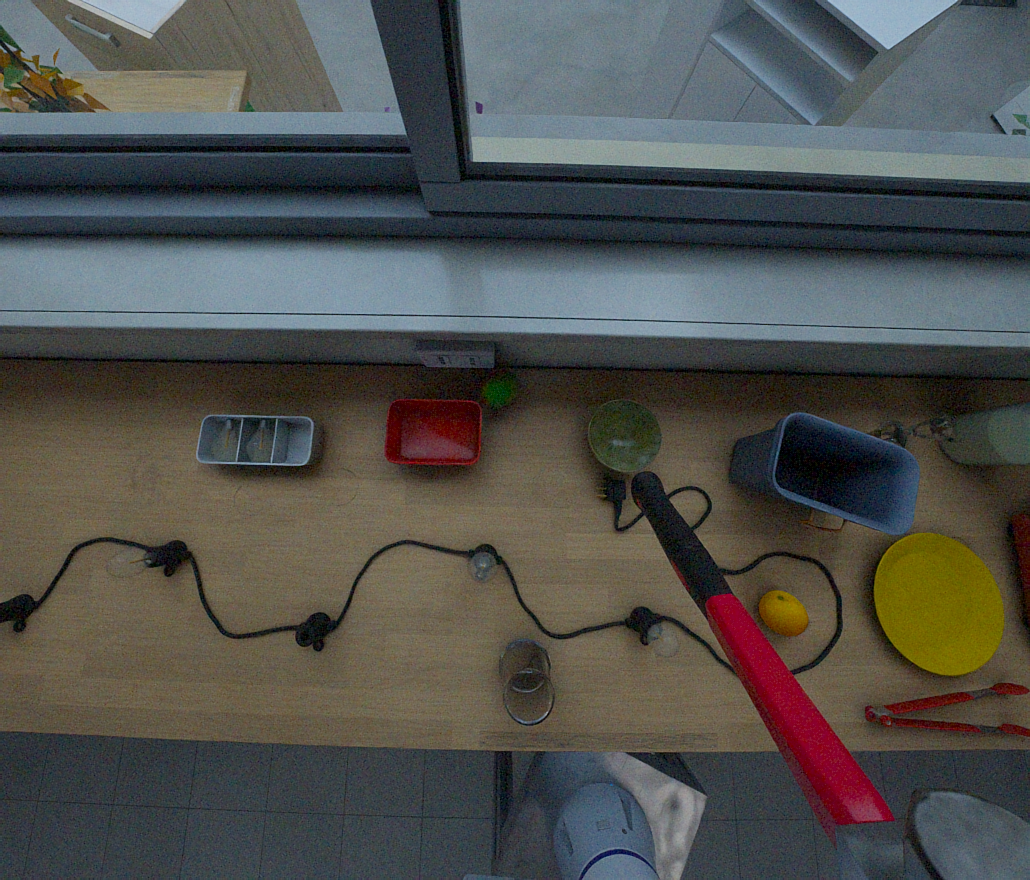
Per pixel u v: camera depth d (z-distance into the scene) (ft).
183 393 2.141
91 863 4.057
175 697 1.829
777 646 1.900
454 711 1.831
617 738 1.813
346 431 2.105
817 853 4.140
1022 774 4.305
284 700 1.833
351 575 1.954
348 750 4.317
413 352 2.008
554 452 2.092
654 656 1.888
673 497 2.048
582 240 1.620
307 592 1.935
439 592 1.942
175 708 1.819
